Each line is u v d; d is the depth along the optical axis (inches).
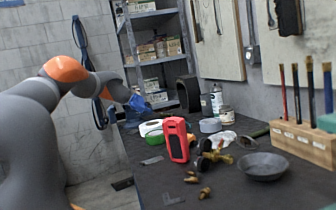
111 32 107.25
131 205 88.06
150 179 33.89
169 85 115.39
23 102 23.40
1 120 21.59
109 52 108.27
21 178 22.80
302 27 34.14
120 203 90.64
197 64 77.44
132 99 57.35
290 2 33.26
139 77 74.54
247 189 27.45
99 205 91.94
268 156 31.19
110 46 108.01
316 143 28.96
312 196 24.30
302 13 33.85
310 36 33.48
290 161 31.66
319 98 36.35
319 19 31.59
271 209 23.57
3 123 21.59
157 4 103.37
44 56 101.52
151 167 37.56
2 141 21.61
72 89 44.15
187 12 75.38
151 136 46.51
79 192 104.72
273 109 47.05
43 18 99.37
